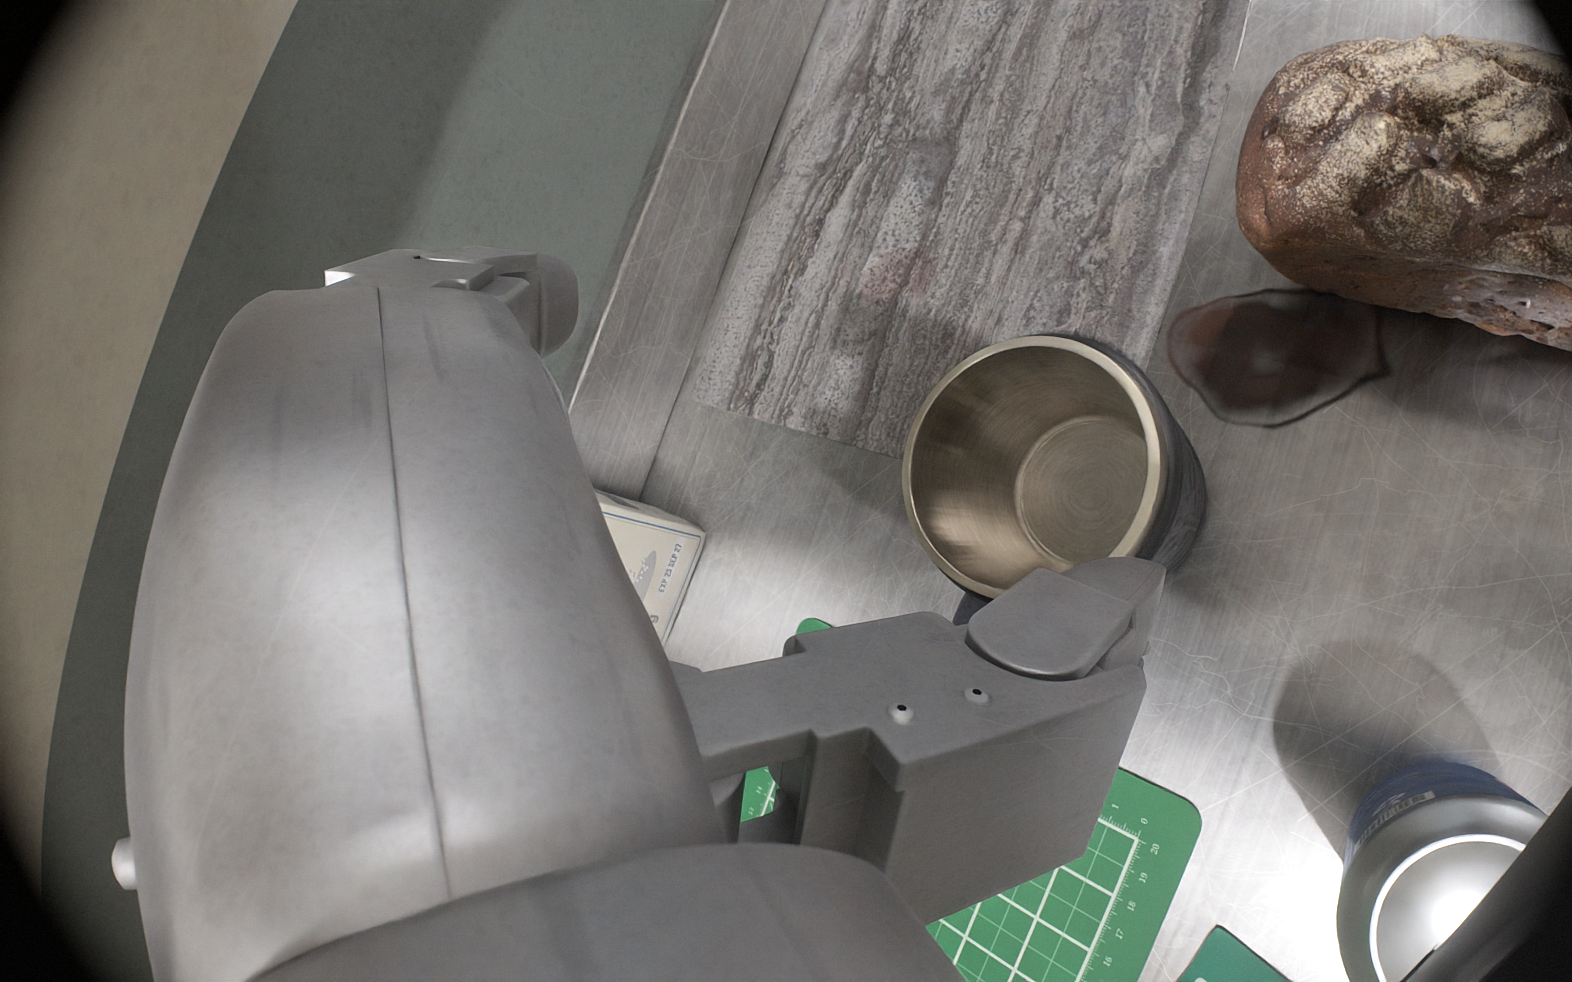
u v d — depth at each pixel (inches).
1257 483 11.86
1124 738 3.29
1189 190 13.57
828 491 17.25
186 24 11.85
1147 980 10.94
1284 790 10.55
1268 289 12.41
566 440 2.66
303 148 13.94
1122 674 3.29
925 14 18.95
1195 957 10.64
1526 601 9.17
